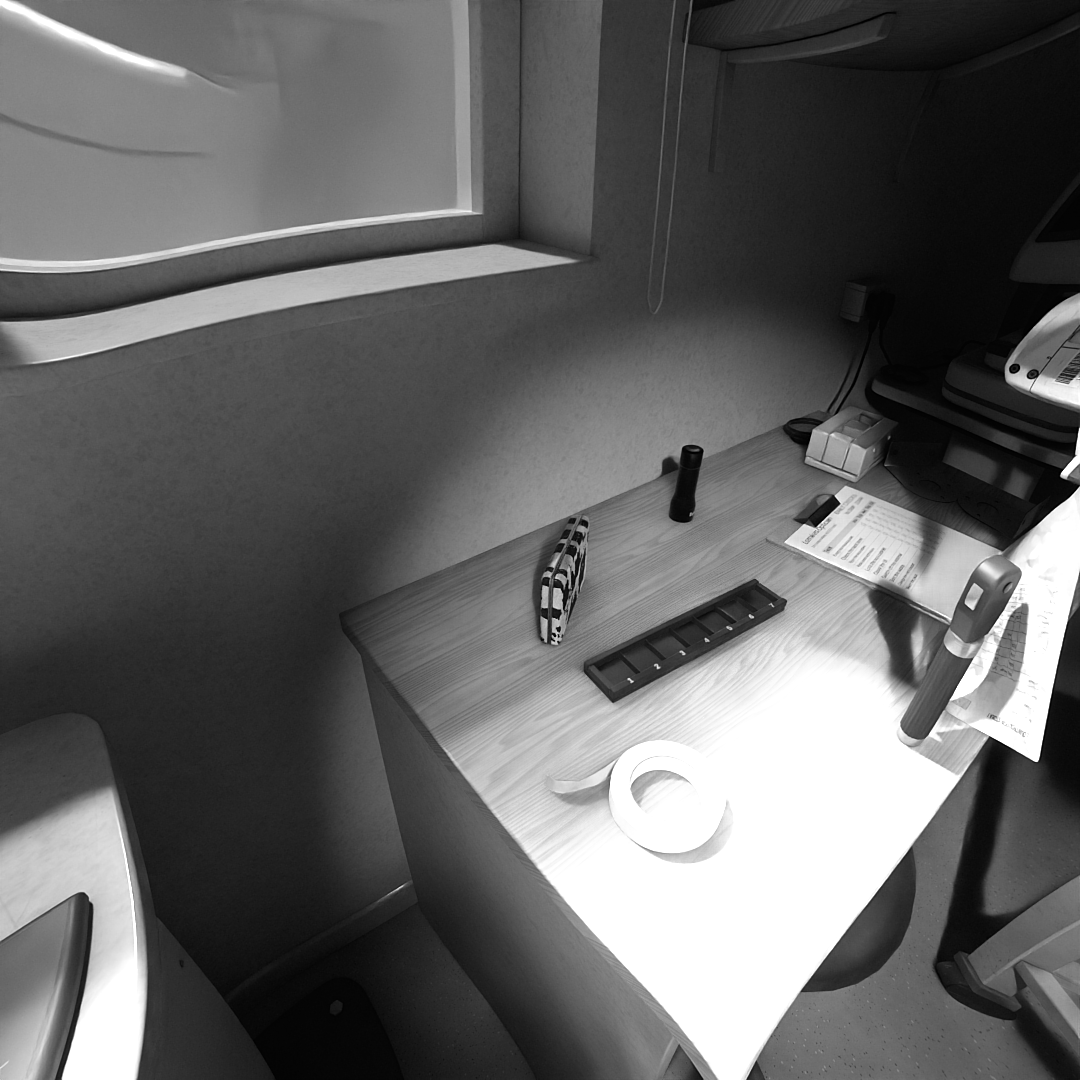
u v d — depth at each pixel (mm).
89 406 450
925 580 745
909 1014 974
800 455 1025
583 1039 592
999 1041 977
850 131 882
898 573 757
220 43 515
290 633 677
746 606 696
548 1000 640
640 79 618
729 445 1071
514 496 797
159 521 530
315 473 607
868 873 446
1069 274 983
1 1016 308
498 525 803
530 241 755
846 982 555
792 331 1030
